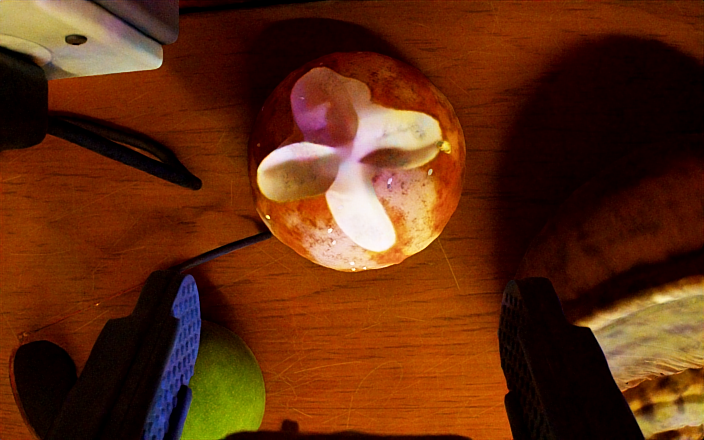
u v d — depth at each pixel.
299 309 0.298
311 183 0.243
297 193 0.245
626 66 0.280
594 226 0.203
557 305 0.149
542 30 0.284
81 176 0.309
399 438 0.070
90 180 0.309
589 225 0.204
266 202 0.253
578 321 0.200
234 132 0.300
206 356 0.252
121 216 0.307
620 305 0.189
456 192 0.252
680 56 0.277
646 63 0.279
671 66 0.277
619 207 0.198
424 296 0.292
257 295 0.300
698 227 0.184
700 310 0.182
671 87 0.277
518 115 0.286
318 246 0.249
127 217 0.307
